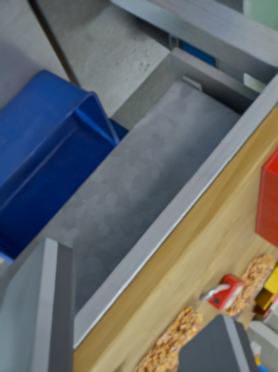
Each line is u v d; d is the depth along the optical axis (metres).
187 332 0.507
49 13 1.049
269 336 3.793
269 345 3.944
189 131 0.556
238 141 0.444
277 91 0.457
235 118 0.552
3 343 0.106
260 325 3.836
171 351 0.502
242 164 0.432
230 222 0.469
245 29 0.515
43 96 1.024
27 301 0.105
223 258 0.535
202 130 0.553
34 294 0.103
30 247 0.534
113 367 0.430
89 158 1.237
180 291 0.466
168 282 0.416
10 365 0.095
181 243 0.414
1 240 1.186
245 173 0.428
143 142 0.561
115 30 1.252
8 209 1.216
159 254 0.413
